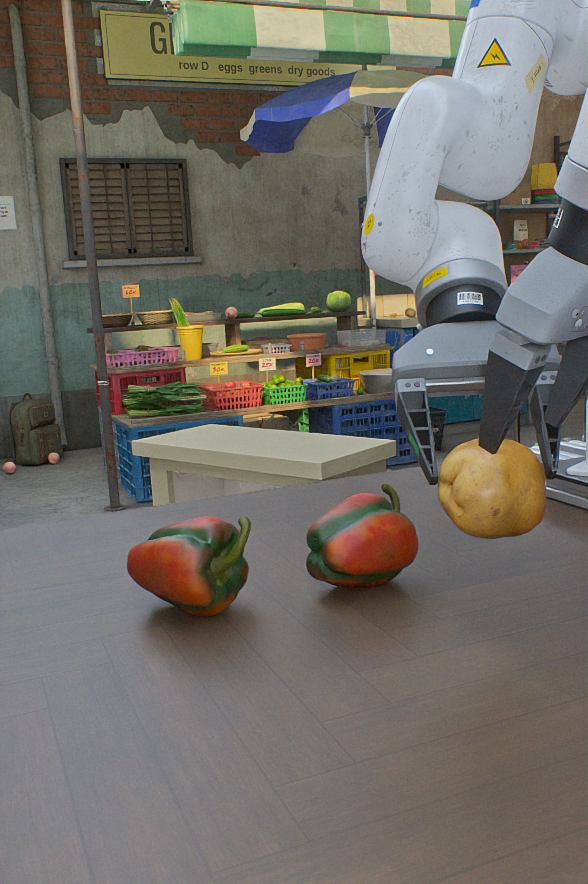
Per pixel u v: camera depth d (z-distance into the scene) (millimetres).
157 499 2298
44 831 396
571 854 360
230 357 4733
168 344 5995
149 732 480
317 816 395
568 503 908
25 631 639
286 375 6379
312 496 1006
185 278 5969
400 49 4065
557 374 593
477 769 426
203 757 451
